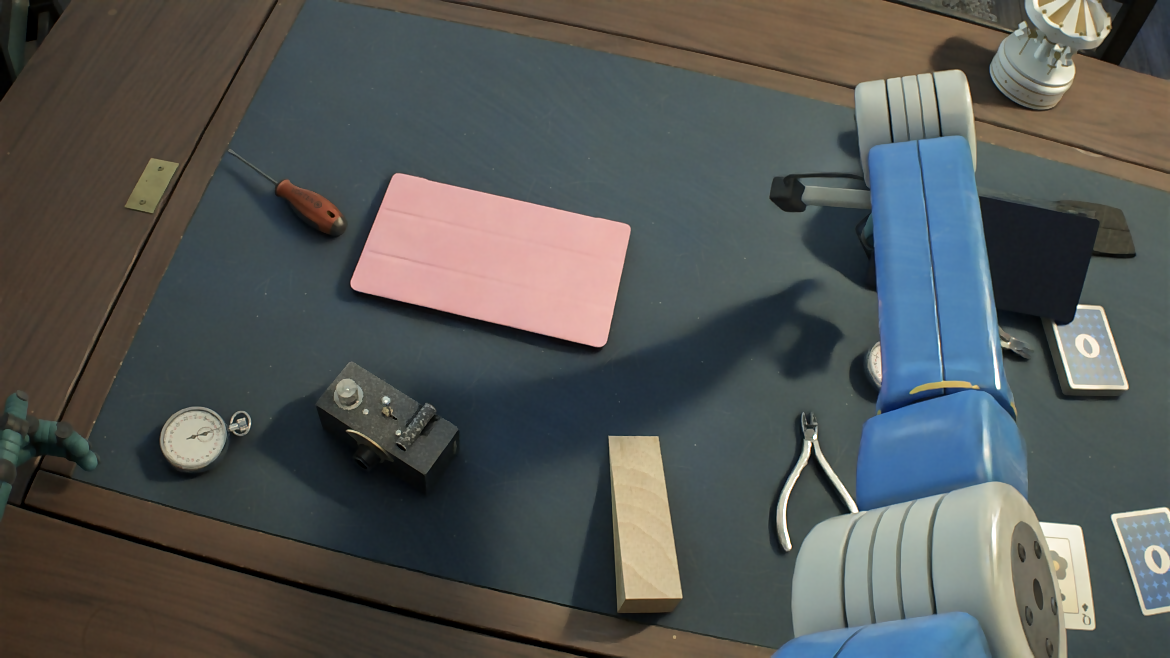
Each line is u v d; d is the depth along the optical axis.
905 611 0.344
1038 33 0.939
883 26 1.027
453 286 0.788
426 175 0.860
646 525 0.685
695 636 0.670
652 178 0.881
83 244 0.792
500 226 0.823
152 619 0.639
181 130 0.865
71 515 0.671
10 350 0.734
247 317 0.770
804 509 0.727
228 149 0.840
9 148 0.840
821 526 0.404
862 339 0.811
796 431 0.761
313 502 0.696
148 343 0.750
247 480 0.699
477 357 0.770
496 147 0.884
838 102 0.956
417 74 0.924
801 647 0.329
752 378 0.782
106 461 0.695
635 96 0.933
